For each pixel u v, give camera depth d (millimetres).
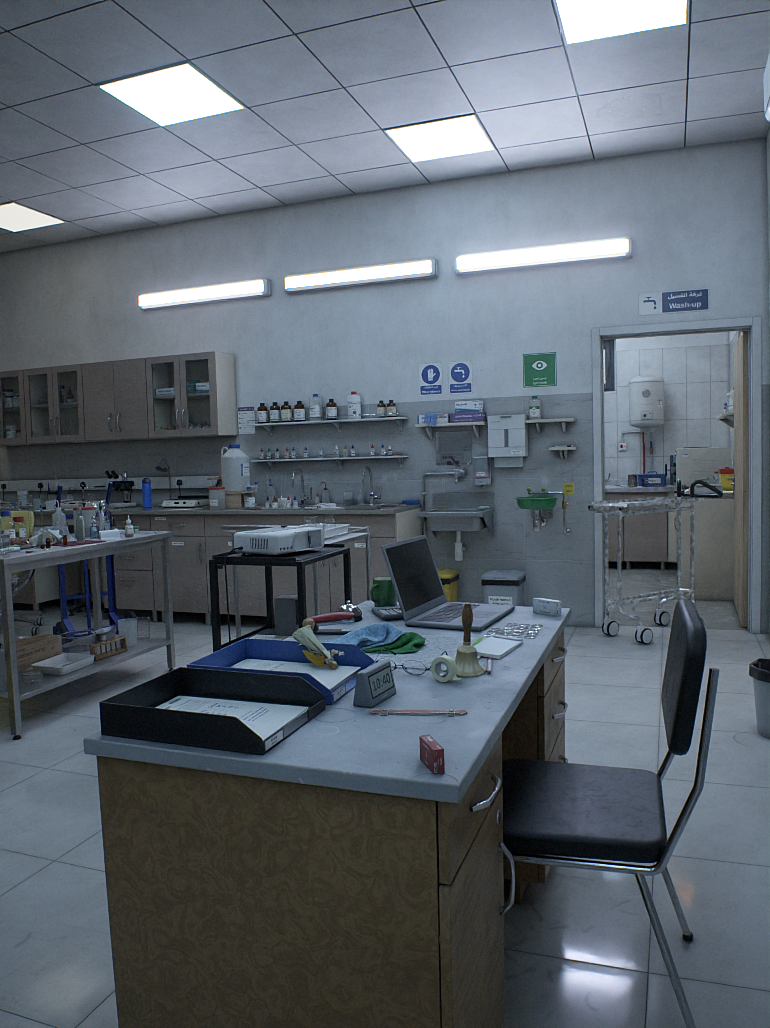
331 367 6129
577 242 5429
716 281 5143
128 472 6859
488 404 5730
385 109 4490
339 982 1254
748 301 5086
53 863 2406
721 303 5144
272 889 1283
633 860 1550
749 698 3848
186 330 6551
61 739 3537
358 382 6062
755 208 5026
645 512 5117
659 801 1730
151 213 6229
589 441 5505
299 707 1515
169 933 1365
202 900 1334
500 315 5651
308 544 3087
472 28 3629
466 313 5734
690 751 3193
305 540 3071
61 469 7112
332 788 1230
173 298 6470
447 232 5736
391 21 3553
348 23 3560
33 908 2151
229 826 1303
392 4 3414
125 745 1352
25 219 6214
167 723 1346
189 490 6657
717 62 3973
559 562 5640
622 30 3652
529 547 5706
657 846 1544
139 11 3389
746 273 5077
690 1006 1691
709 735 1501
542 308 5546
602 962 1863
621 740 3350
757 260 5048
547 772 1912
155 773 1346
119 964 1411
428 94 4313
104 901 2188
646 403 8288
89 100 4224
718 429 8421
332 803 1232
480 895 1369
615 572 8119
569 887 2208
